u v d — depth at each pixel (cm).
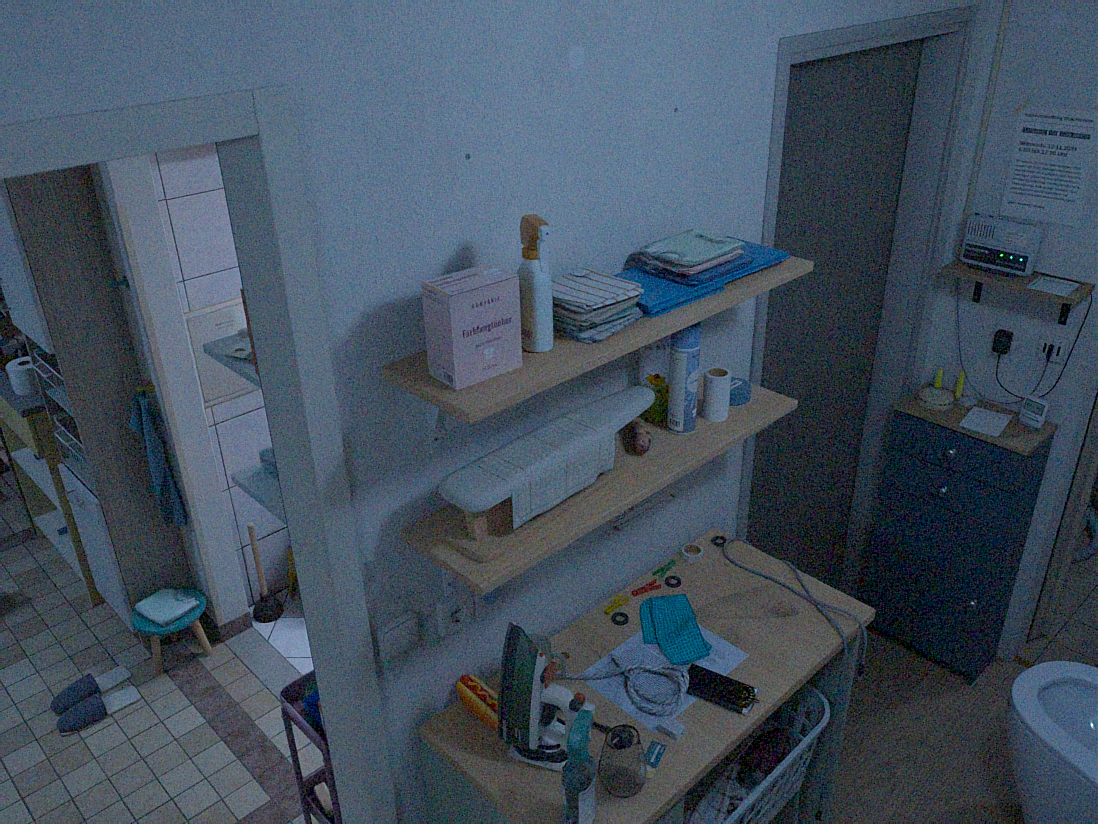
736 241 175.9
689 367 180.1
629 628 202.0
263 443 326.9
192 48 110.8
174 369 283.7
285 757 283.8
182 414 290.4
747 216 202.6
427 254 145.2
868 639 324.4
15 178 251.8
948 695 300.8
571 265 168.8
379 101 130.5
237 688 309.3
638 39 161.9
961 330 286.2
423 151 138.4
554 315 155.7
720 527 240.1
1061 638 323.1
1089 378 264.2
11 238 259.4
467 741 175.3
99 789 274.5
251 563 340.1
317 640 167.1
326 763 193.6
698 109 179.3
